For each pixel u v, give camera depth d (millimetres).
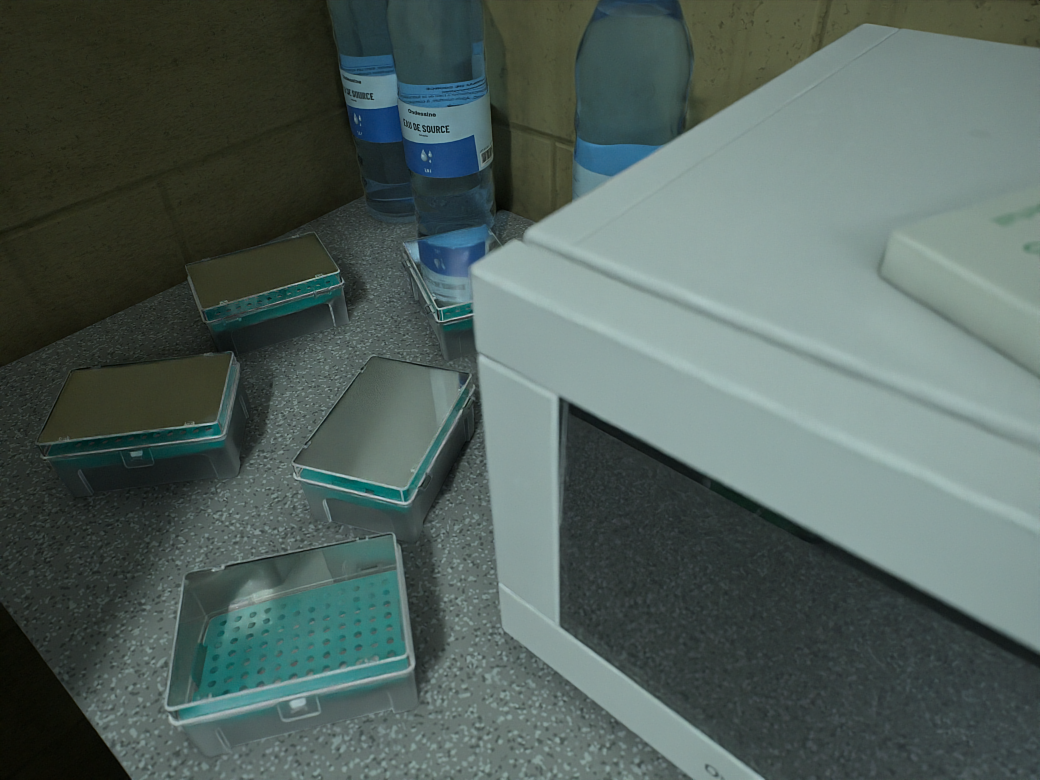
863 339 247
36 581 520
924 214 304
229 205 822
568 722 432
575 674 422
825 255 285
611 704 411
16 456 612
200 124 763
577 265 291
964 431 217
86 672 468
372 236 854
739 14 596
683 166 346
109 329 738
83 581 519
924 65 424
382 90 772
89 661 474
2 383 682
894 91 399
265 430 622
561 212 318
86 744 993
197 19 721
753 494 253
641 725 400
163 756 428
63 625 494
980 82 401
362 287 776
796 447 230
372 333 717
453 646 470
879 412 224
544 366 294
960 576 215
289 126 837
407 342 704
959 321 247
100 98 687
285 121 831
